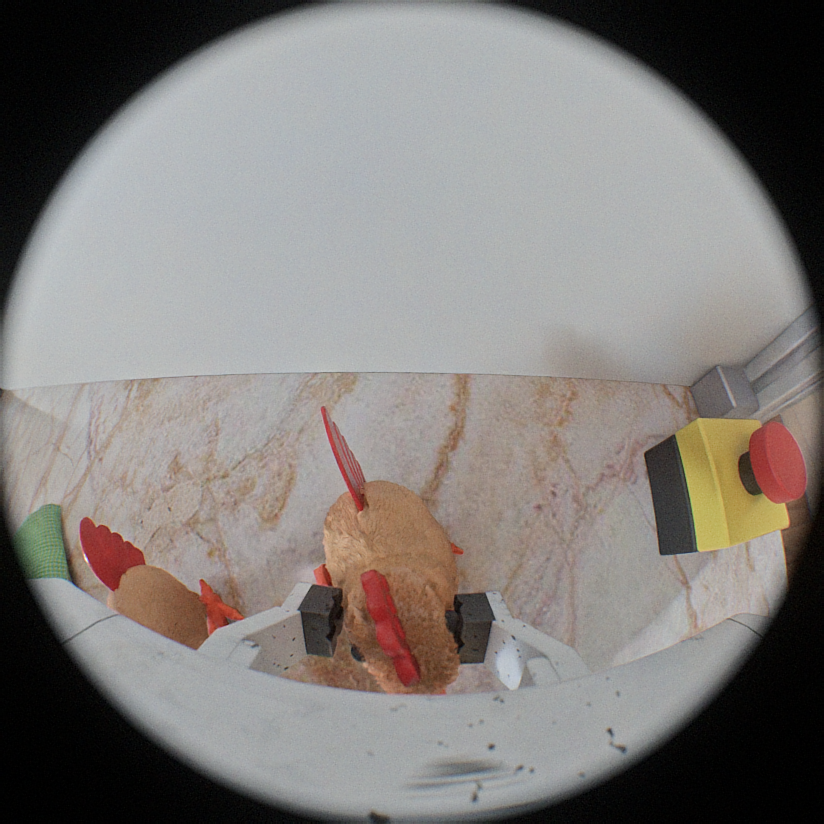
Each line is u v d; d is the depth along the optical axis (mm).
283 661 58
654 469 140
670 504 121
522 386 183
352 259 116
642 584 117
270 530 149
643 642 101
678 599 108
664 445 132
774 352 107
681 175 58
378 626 53
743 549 110
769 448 70
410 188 86
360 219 98
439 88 54
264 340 167
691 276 94
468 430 171
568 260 105
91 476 169
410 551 90
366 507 95
